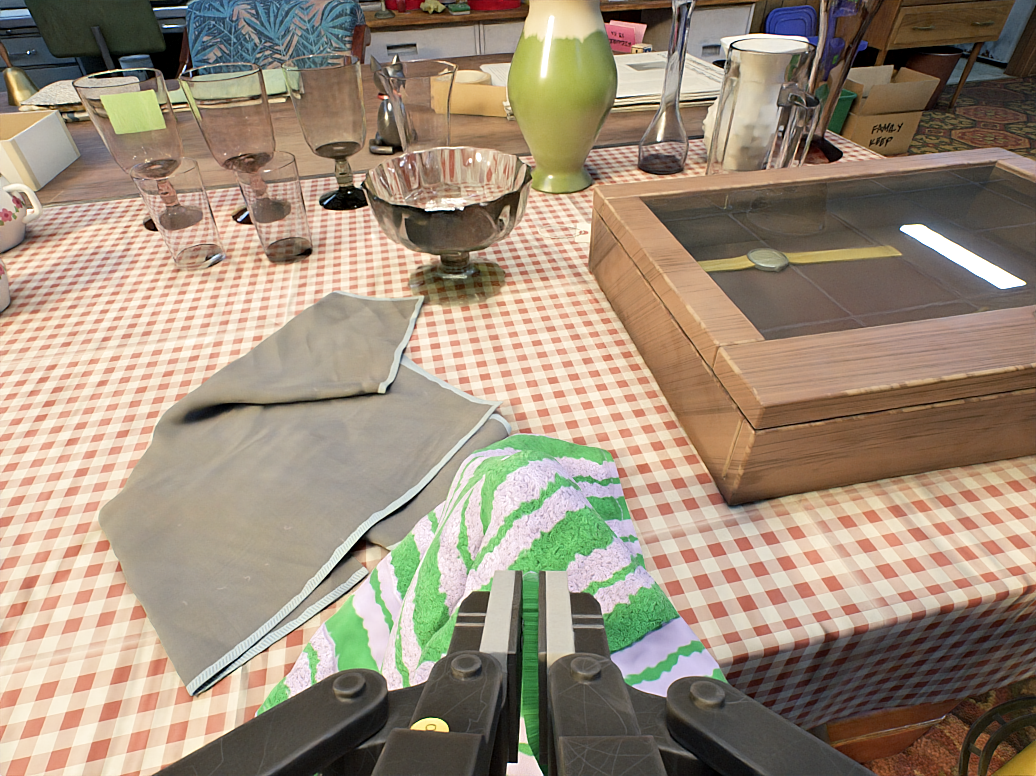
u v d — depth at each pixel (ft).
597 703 0.288
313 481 1.119
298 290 1.768
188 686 0.861
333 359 1.444
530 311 1.637
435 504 1.114
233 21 6.074
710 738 0.264
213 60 6.271
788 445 1.005
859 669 1.034
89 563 1.047
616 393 1.359
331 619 0.892
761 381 0.971
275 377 1.378
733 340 1.061
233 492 1.110
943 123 10.320
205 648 0.902
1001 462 1.162
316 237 2.046
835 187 1.635
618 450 1.220
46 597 0.998
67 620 0.964
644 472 1.172
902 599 0.946
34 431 1.321
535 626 0.428
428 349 1.514
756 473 1.041
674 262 1.290
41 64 7.297
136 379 1.456
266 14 5.992
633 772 0.223
